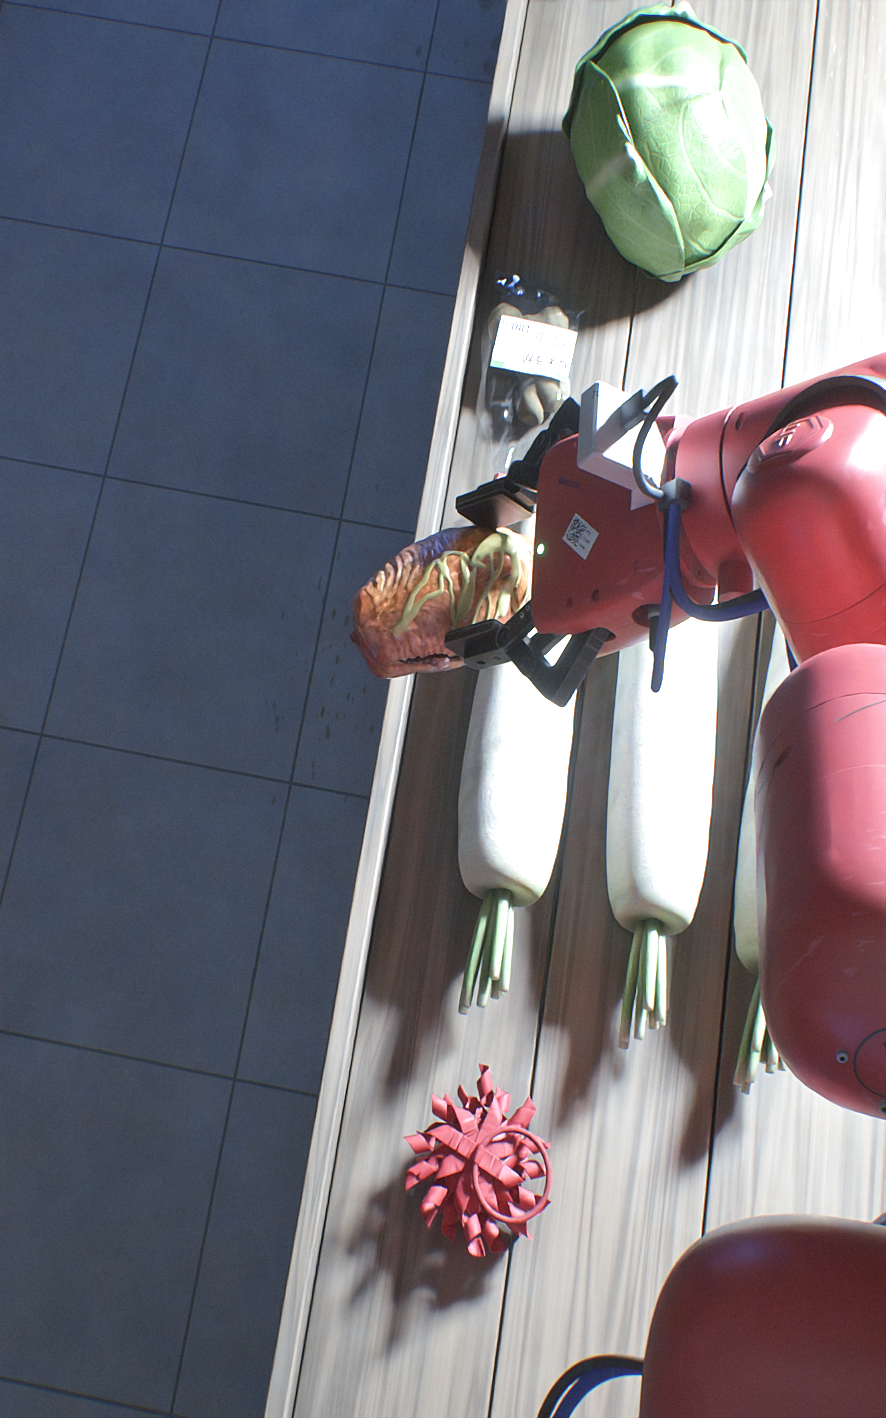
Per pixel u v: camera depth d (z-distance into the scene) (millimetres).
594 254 1431
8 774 2050
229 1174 1892
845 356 1398
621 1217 1164
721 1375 545
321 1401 1124
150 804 2038
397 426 2215
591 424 877
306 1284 1120
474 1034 1207
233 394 2230
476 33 2434
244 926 1988
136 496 2178
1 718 2074
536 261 1428
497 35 2433
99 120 2378
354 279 2292
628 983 1180
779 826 633
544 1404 695
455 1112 1161
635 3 1522
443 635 1036
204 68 2410
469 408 1380
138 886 2003
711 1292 557
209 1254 1863
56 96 2392
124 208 2329
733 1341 548
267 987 1963
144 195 2336
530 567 1072
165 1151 1900
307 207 2331
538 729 1213
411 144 2367
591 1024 1209
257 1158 1898
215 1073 1930
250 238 2313
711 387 1387
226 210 2328
